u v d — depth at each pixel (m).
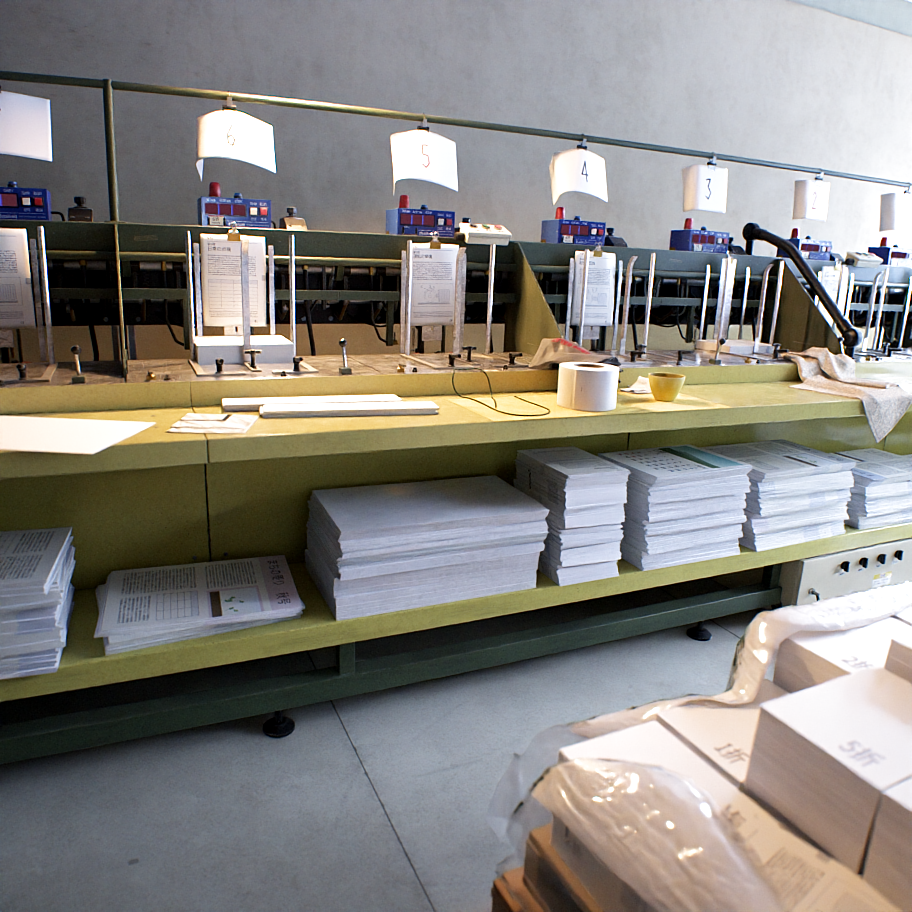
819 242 3.286
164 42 2.827
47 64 2.685
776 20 3.980
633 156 3.824
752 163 3.041
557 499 1.931
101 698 1.891
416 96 3.287
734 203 4.173
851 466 2.371
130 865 1.369
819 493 2.336
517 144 3.543
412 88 3.270
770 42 4.000
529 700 1.970
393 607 1.776
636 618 2.179
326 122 3.157
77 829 1.449
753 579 2.548
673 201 3.997
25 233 1.909
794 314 3.000
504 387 2.093
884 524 2.519
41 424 1.508
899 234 4.810
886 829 0.846
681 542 2.110
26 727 1.555
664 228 4.017
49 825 1.454
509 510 1.870
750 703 1.256
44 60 2.678
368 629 1.751
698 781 1.057
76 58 2.719
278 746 1.741
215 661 1.611
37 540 1.580
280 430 1.541
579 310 2.659
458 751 1.751
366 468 2.056
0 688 1.435
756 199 4.232
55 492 1.737
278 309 2.510
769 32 3.980
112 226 2.018
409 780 1.645
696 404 2.022
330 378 1.877
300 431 1.538
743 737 1.161
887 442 2.986
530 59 3.460
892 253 3.506
